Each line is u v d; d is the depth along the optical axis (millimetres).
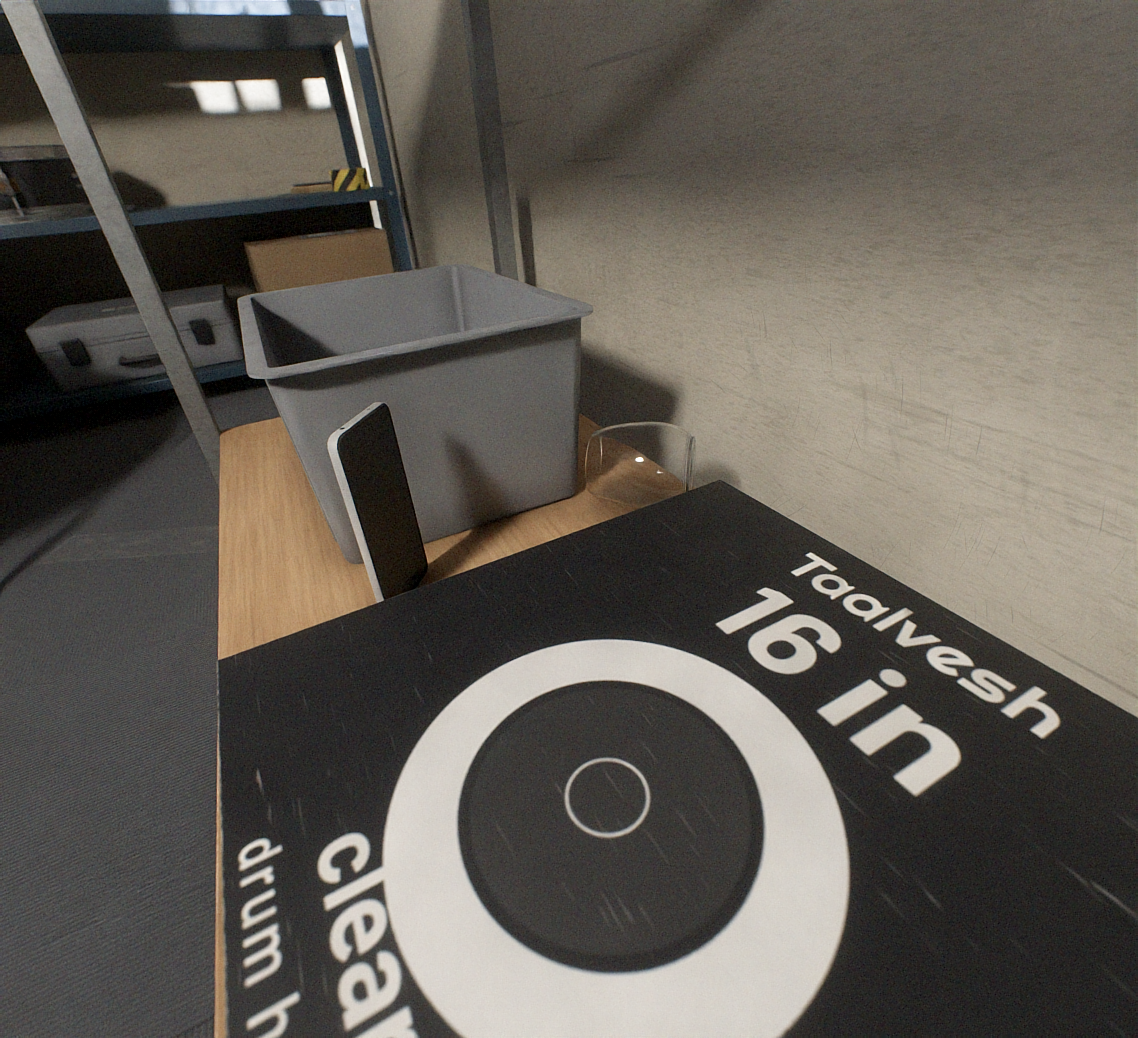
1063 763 286
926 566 503
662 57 599
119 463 1318
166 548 991
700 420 726
